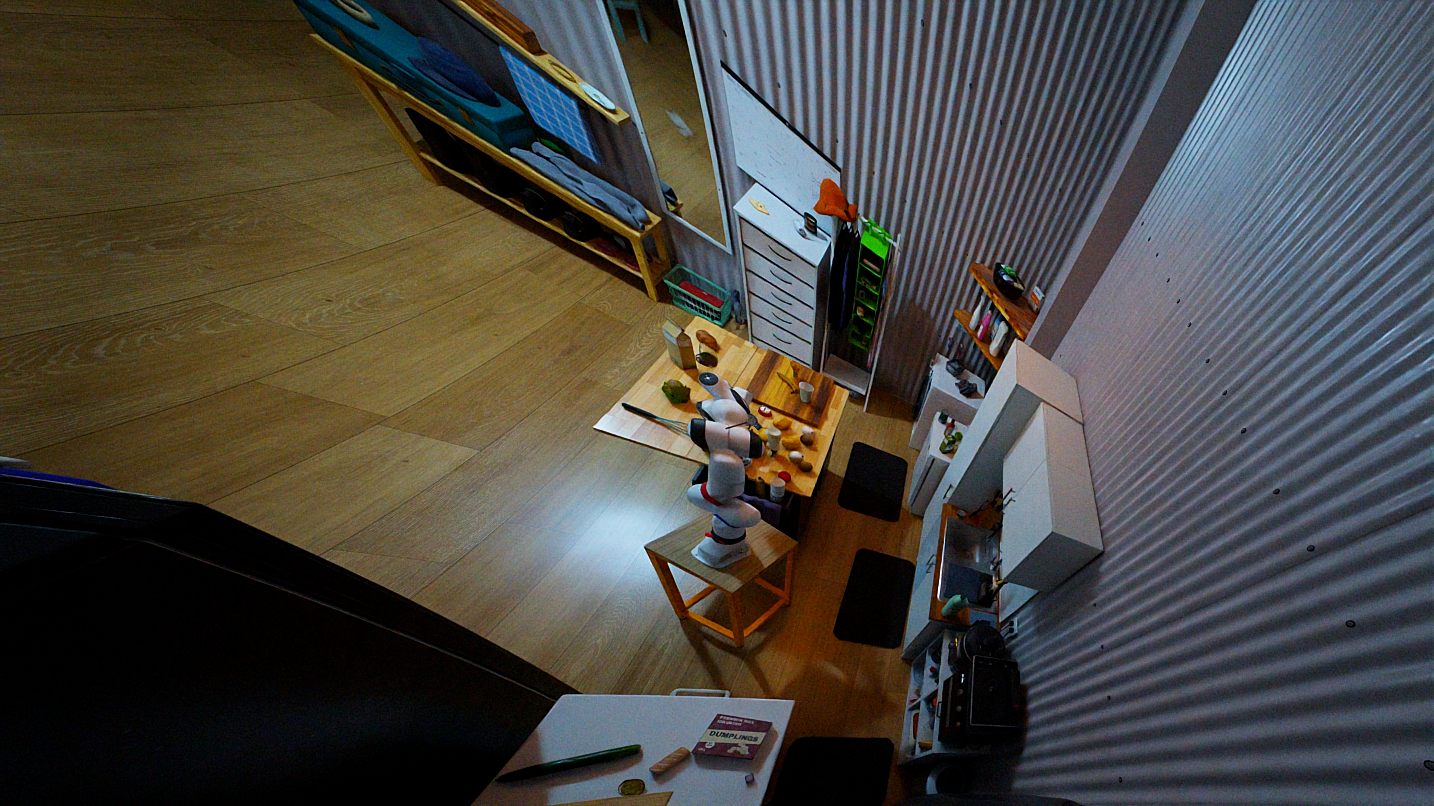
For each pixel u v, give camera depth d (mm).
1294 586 1018
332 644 969
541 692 1580
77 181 2204
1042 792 1752
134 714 820
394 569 1958
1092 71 2620
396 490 2080
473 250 2767
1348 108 1323
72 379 1923
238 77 2663
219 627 841
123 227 2184
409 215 2698
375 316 2378
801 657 2584
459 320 2538
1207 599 1235
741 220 2743
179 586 793
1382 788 802
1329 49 1470
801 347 3407
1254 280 1423
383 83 2579
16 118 2235
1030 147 2832
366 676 1044
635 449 2646
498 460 2292
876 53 2549
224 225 2319
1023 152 2858
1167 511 1499
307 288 2322
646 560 2385
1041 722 1885
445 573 2010
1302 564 1026
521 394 2492
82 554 729
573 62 2671
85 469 1830
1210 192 1811
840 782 2381
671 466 2709
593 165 2963
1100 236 2464
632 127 2826
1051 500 1728
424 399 2288
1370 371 1022
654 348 3055
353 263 2455
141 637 789
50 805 809
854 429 3782
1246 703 1055
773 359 2504
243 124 2562
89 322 2009
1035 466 1969
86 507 745
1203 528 1339
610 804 924
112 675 786
